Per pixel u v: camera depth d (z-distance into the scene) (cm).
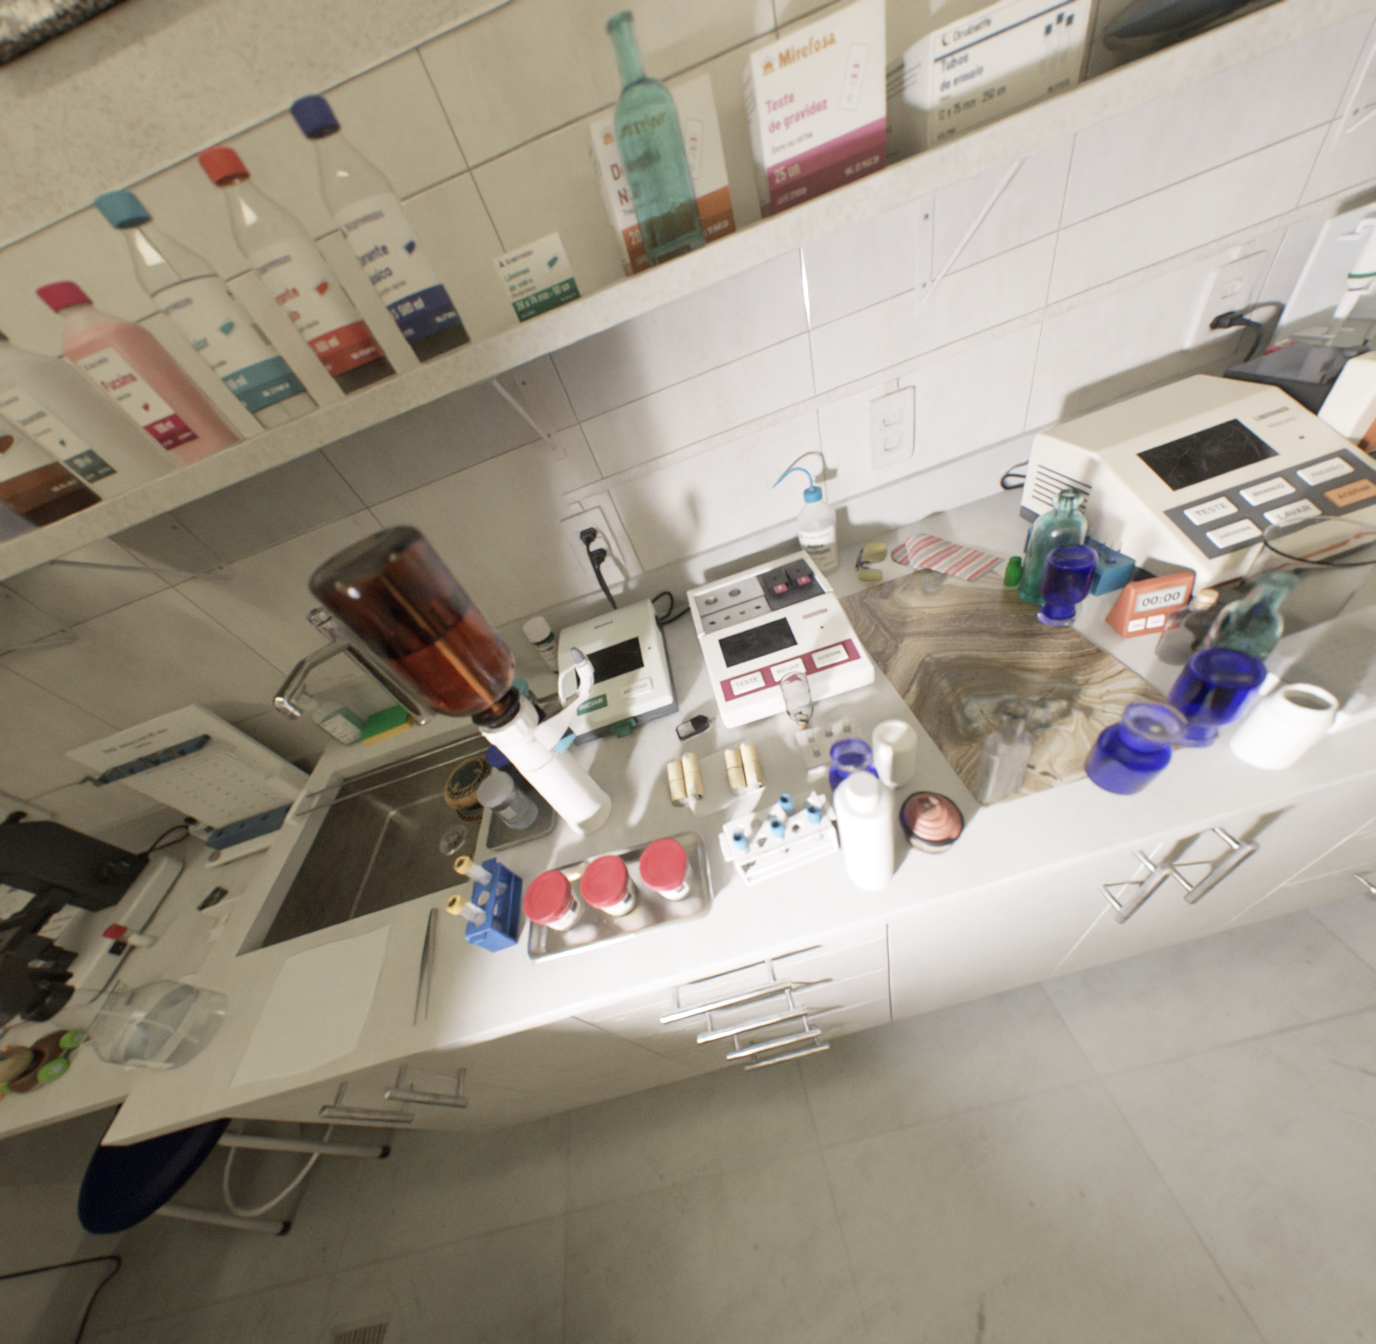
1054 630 67.0
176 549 79.2
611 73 54.0
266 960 68.1
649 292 47.9
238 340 48.9
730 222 54.7
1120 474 65.0
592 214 61.2
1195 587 59.4
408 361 68.0
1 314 58.5
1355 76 64.5
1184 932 91.7
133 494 52.1
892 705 66.5
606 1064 84.9
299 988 63.0
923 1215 89.1
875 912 48.9
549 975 54.4
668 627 96.8
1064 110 44.2
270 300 61.6
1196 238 73.9
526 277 53.8
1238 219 73.1
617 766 74.1
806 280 69.3
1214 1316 73.7
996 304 75.3
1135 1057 95.0
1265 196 71.8
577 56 52.8
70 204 53.9
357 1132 127.5
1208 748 50.4
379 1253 108.7
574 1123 114.7
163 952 94.0
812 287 70.0
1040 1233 83.8
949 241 69.1
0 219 53.8
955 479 91.9
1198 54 43.2
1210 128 65.6
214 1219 104.2
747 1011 76.7
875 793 39.3
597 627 86.4
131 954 96.3
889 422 84.4
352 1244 111.3
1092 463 67.7
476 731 95.9
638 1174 104.9
